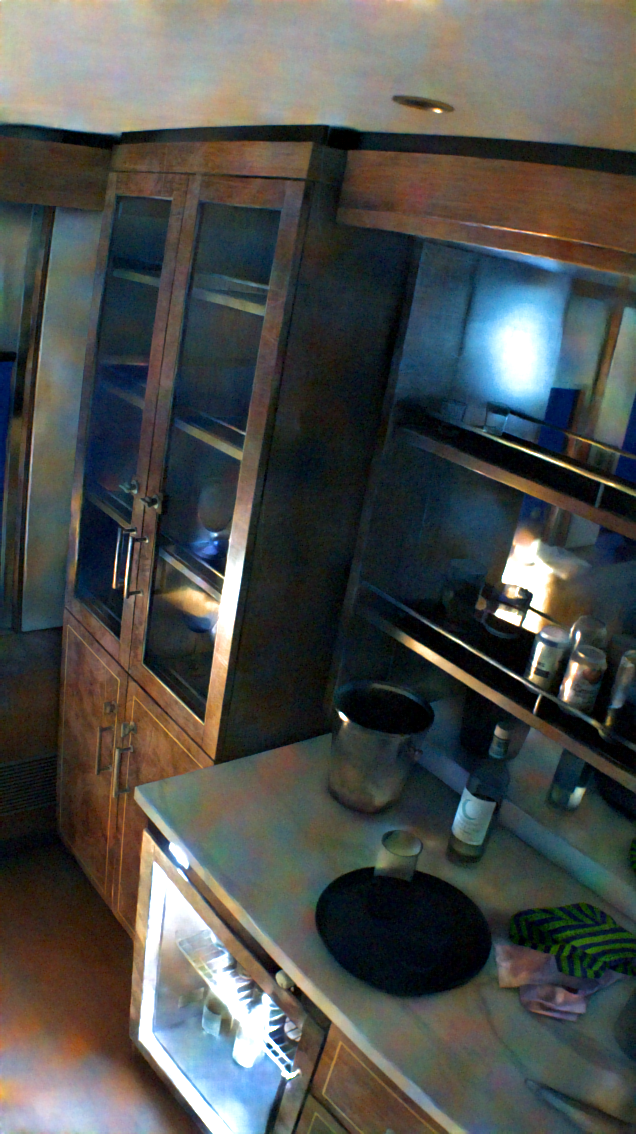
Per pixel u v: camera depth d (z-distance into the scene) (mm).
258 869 1449
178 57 915
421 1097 1041
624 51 558
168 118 1531
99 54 930
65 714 2374
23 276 2176
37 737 2440
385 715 1748
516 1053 1123
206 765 1779
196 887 1518
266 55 850
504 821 1671
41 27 779
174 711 1862
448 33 636
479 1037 1150
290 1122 1354
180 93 1200
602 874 1490
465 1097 1036
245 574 1612
